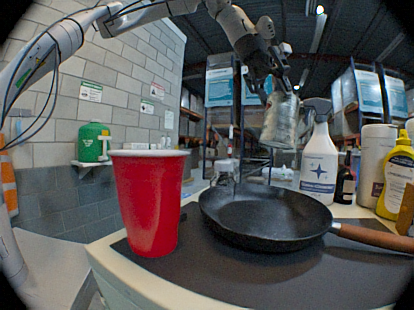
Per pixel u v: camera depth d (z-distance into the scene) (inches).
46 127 32.85
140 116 72.78
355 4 82.15
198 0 10.62
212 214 9.61
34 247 7.20
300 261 5.58
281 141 11.48
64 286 5.39
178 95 101.27
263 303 3.66
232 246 7.31
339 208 11.33
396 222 5.73
